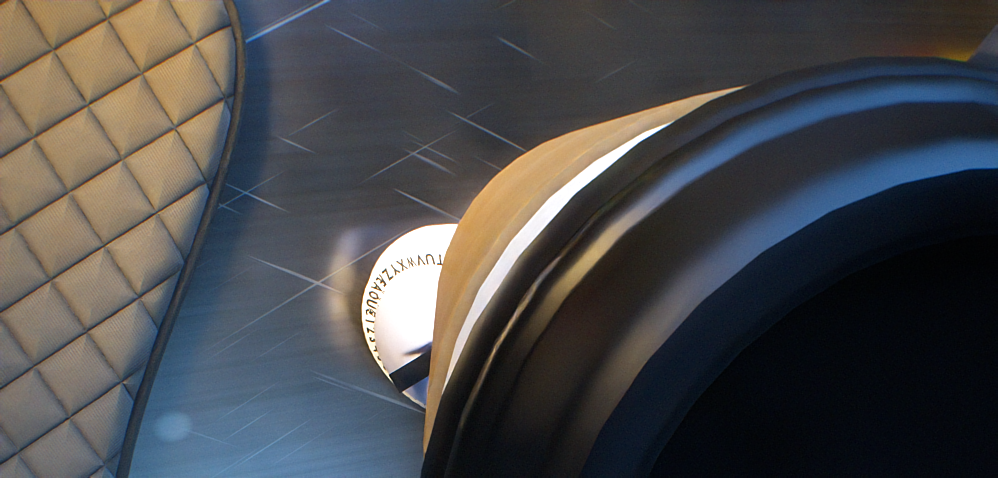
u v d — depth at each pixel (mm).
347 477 486
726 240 58
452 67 469
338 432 481
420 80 465
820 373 62
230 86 415
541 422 63
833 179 57
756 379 62
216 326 452
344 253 467
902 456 64
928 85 63
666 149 66
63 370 405
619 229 64
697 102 86
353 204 464
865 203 57
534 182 94
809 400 62
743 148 63
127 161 400
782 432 63
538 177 96
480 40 472
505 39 476
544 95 488
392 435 491
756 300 58
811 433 63
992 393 63
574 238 66
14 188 386
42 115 385
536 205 88
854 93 63
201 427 457
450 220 482
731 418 62
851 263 58
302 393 471
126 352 414
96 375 410
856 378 62
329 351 472
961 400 63
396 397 488
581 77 493
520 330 67
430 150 473
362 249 469
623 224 64
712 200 61
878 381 62
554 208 81
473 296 91
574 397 61
